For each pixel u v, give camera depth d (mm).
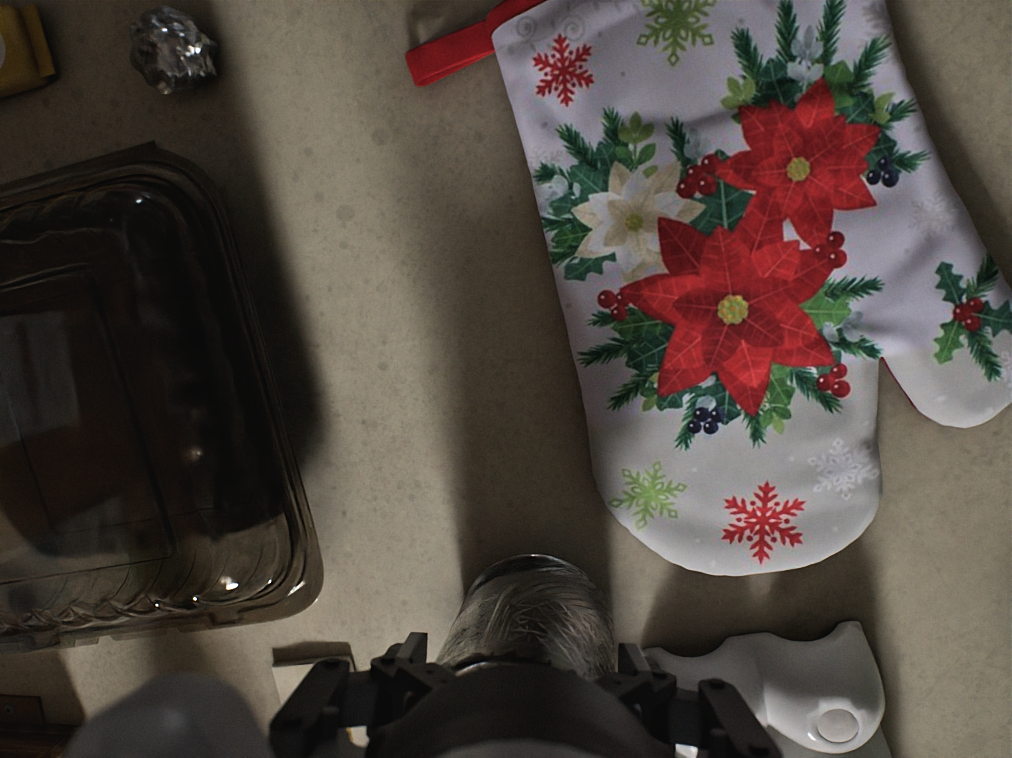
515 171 298
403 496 337
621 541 323
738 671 305
